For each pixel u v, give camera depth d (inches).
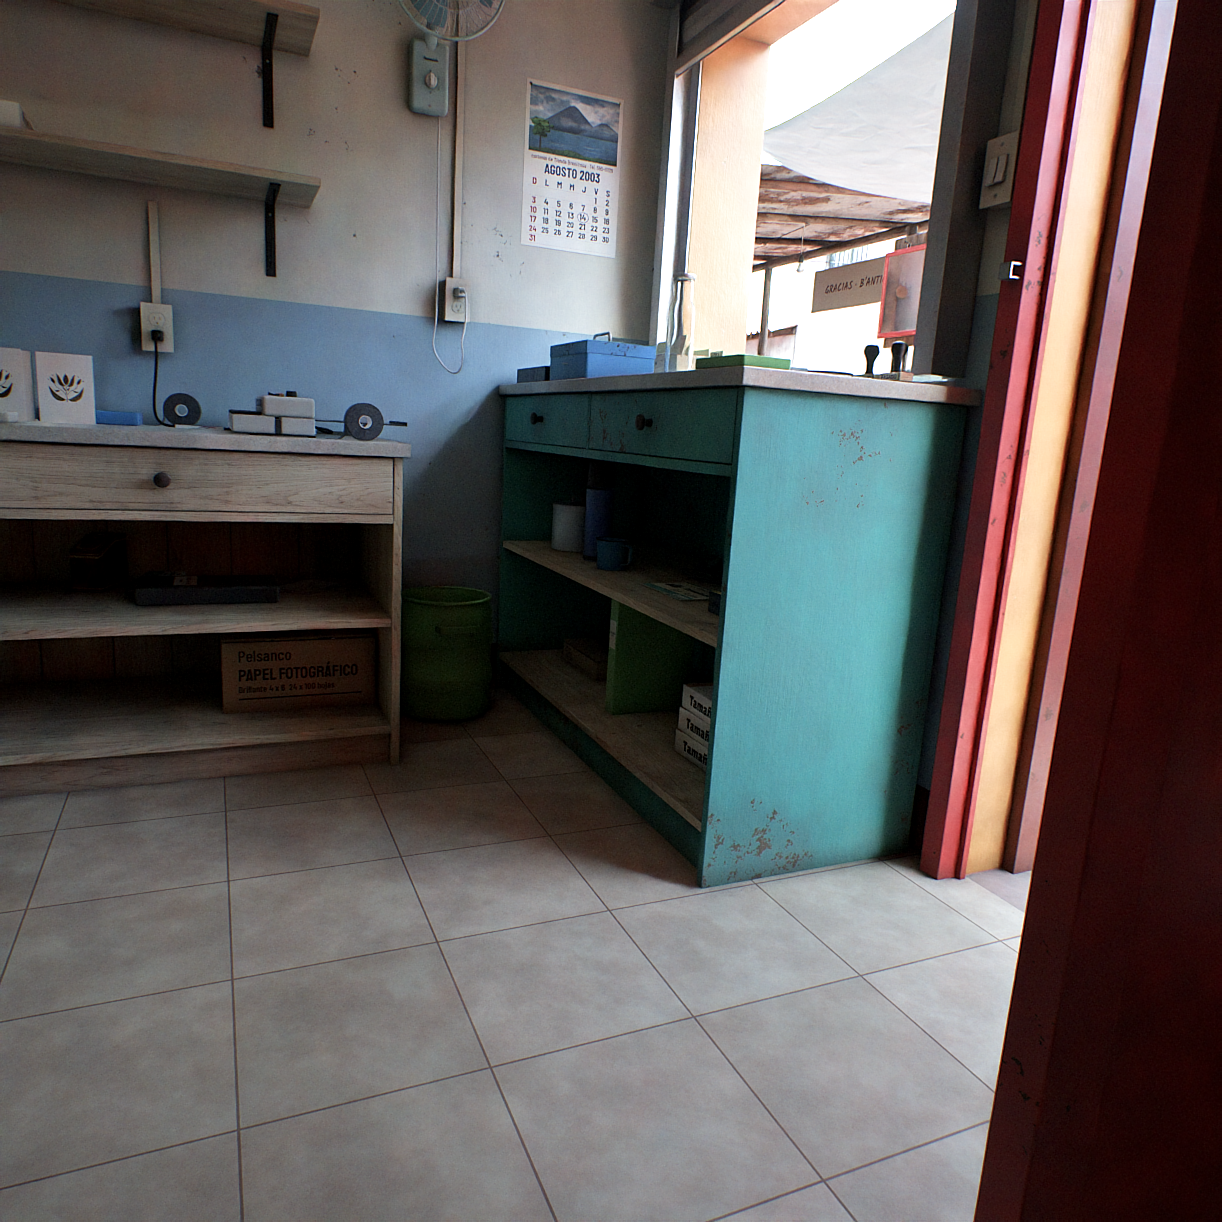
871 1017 50.59
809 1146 41.04
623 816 75.09
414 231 95.94
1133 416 16.87
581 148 101.32
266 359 92.53
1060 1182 20.27
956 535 67.00
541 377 93.49
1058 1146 19.91
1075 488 62.97
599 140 101.97
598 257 104.82
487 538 106.32
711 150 101.61
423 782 79.61
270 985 50.19
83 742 73.84
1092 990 19.21
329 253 92.91
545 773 83.39
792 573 61.37
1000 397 60.52
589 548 92.47
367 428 78.49
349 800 74.96
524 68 97.04
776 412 58.16
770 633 61.66
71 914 55.93
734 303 106.80
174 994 48.93
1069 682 18.28
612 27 99.98
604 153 102.51
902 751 69.19
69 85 81.23
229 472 72.30
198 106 85.58
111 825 67.98
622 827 72.98
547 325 103.98
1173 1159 23.47
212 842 66.28
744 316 107.71
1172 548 17.23
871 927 60.08
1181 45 15.84
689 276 67.16
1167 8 57.26
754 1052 47.11
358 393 96.96
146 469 69.82
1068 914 18.49
